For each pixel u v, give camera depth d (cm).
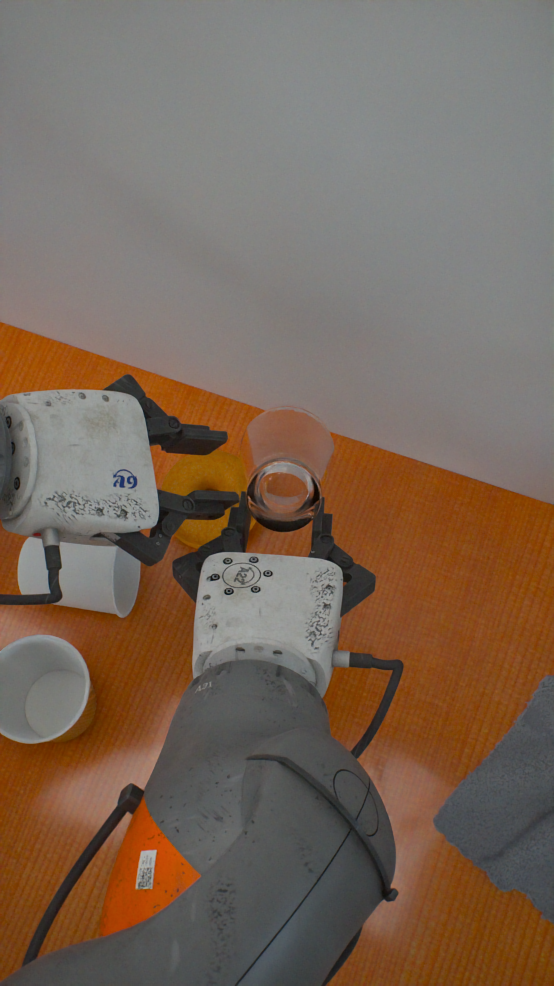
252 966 57.8
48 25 74.5
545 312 83.7
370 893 65.0
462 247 79.9
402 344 96.2
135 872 67.1
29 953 72.4
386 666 83.2
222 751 70.0
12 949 106.9
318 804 64.6
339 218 82.2
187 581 88.3
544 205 72.5
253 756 67.6
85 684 112.9
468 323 89.1
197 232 91.5
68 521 80.9
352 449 119.1
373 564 115.4
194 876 65.1
